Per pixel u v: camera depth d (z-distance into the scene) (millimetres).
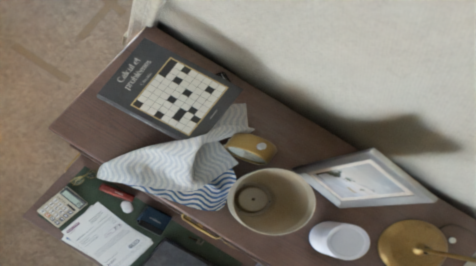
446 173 725
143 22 816
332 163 685
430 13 433
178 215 1427
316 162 723
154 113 692
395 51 515
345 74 622
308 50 619
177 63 697
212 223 789
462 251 787
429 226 776
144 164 788
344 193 742
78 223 1419
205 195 790
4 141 2203
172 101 693
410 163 767
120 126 798
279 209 763
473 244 788
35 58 2222
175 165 756
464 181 715
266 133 798
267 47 677
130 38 965
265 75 772
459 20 420
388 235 776
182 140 692
